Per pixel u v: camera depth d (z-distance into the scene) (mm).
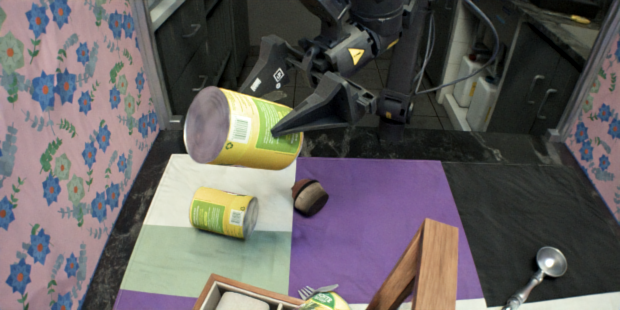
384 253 616
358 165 784
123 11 628
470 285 564
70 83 488
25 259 390
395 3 360
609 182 689
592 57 709
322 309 409
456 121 2059
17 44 362
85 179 546
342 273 587
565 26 1103
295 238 639
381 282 574
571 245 616
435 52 2268
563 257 564
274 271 587
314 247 625
